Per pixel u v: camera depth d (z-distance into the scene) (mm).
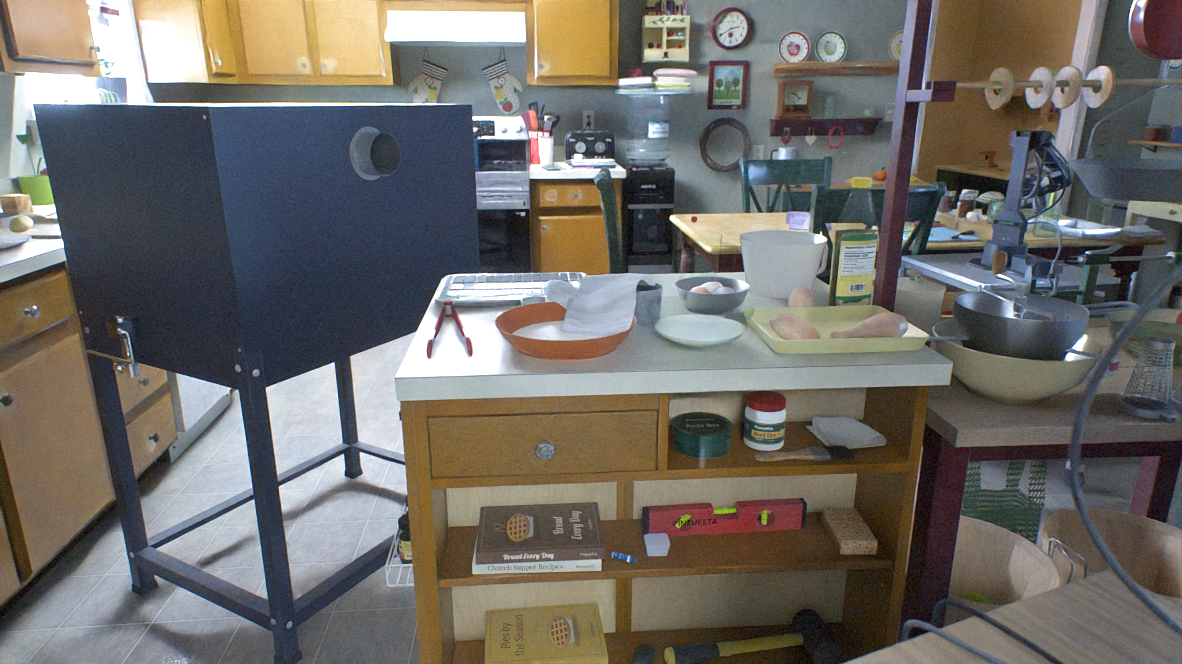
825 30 4756
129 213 1688
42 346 2080
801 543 1362
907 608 1447
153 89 4002
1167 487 1894
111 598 2112
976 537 1823
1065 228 3102
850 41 4786
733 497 1452
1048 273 2464
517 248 4316
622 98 4787
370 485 2702
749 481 1445
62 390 2128
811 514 1455
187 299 1663
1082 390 1381
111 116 1628
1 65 2434
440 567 1300
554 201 4313
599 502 1436
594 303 1352
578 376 1148
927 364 1183
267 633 1966
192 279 1635
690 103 4826
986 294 1427
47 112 1743
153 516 2517
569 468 1214
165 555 2074
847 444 1308
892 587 1323
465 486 1211
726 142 4912
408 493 1207
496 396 1149
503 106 4730
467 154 2139
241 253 1570
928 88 1295
